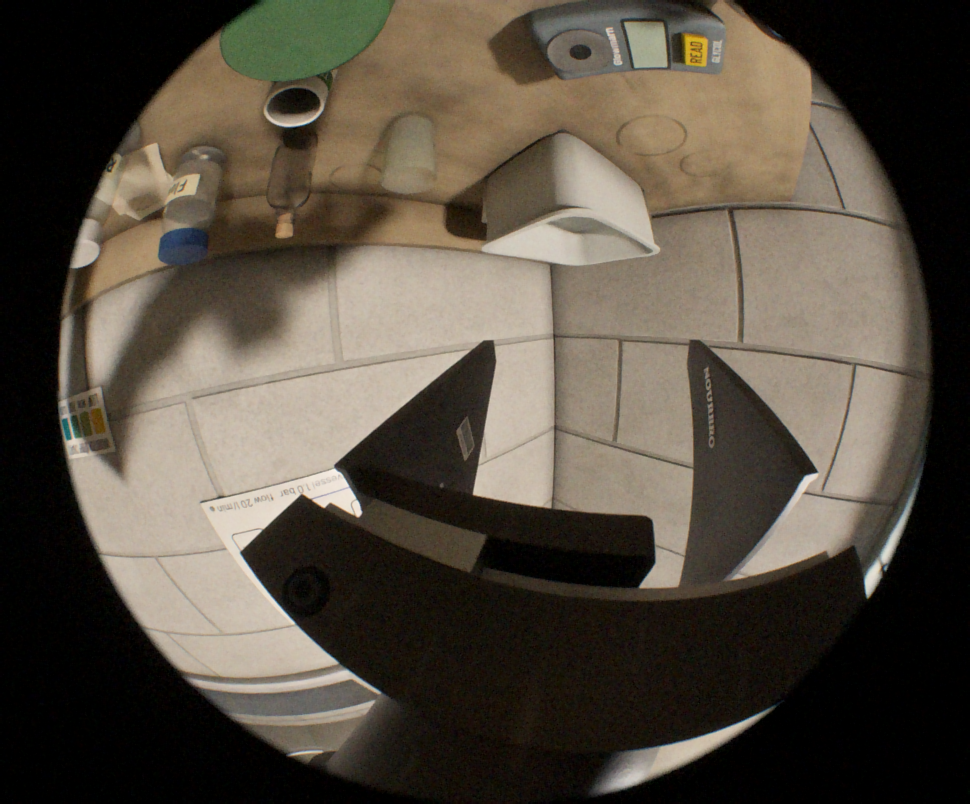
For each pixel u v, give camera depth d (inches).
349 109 4.61
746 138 4.04
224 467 7.96
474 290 17.05
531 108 5.85
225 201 6.02
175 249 3.17
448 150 8.25
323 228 9.77
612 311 18.28
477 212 15.37
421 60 3.37
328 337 11.56
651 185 10.38
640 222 10.04
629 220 9.29
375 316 13.08
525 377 21.15
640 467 18.14
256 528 8.77
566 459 24.17
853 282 4.09
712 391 2.42
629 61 2.55
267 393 9.67
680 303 14.19
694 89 3.10
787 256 7.77
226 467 8.04
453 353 16.55
